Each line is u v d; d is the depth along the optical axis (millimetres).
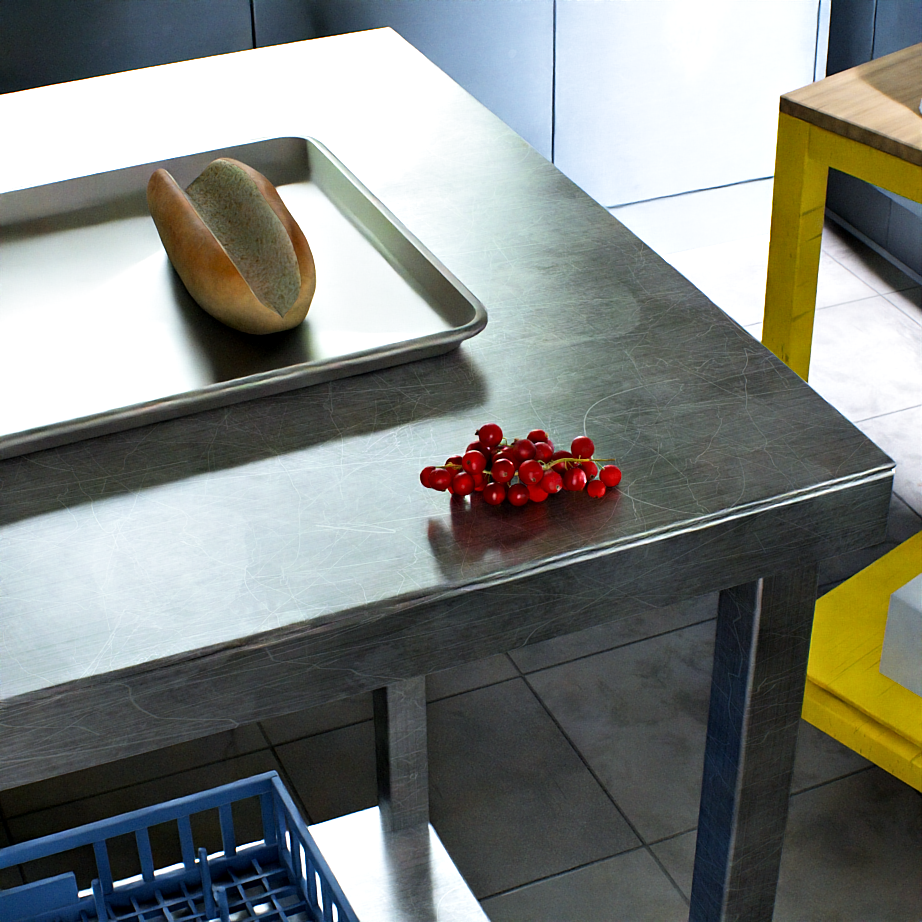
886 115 1547
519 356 905
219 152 1079
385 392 878
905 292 2874
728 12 2693
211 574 758
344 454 833
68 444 843
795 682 921
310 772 1971
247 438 845
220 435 848
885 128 1523
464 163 1099
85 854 1865
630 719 2038
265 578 756
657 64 2689
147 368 897
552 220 1033
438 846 1598
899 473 2443
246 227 963
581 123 2688
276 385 869
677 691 2077
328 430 850
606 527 784
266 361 901
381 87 1204
